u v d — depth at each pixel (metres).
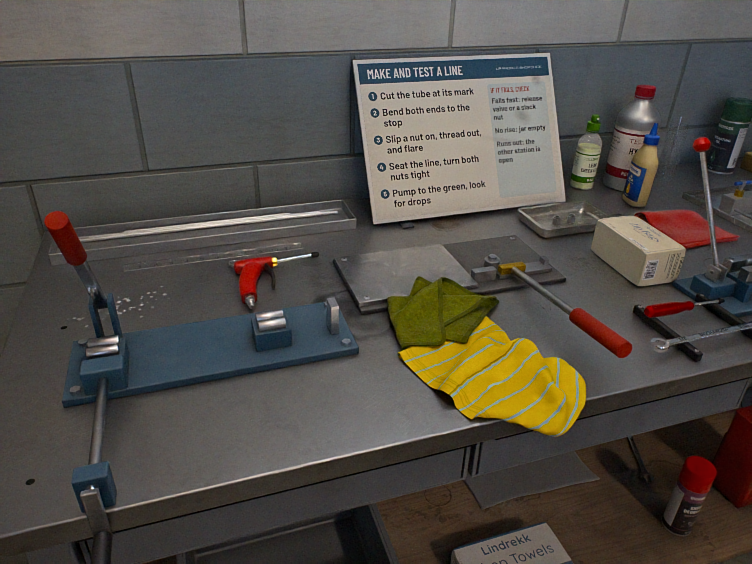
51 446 0.648
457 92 1.186
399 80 1.150
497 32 1.197
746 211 1.242
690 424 1.689
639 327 0.874
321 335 0.818
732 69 1.431
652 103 1.272
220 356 0.772
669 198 1.318
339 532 1.354
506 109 1.218
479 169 1.204
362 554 1.307
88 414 0.692
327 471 0.648
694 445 1.619
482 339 0.784
